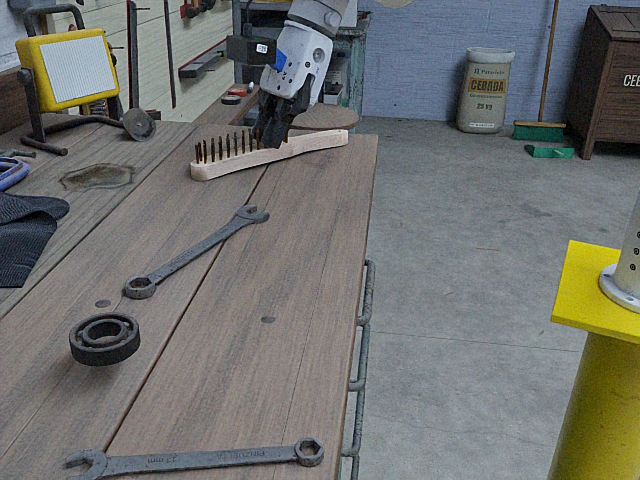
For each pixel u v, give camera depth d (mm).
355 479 1011
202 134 1049
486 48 4017
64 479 402
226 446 431
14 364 503
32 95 918
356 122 2208
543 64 4099
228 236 708
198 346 530
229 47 862
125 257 665
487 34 4058
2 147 962
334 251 690
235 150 883
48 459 416
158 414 457
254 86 2434
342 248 697
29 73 900
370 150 1000
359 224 754
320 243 706
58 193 810
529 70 4127
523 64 4115
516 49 4077
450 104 4296
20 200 733
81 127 1064
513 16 3987
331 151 990
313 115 2238
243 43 825
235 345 533
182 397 473
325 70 881
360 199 822
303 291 614
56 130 1033
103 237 705
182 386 485
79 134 1030
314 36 858
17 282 606
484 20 4020
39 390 476
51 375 492
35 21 1140
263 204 798
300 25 862
